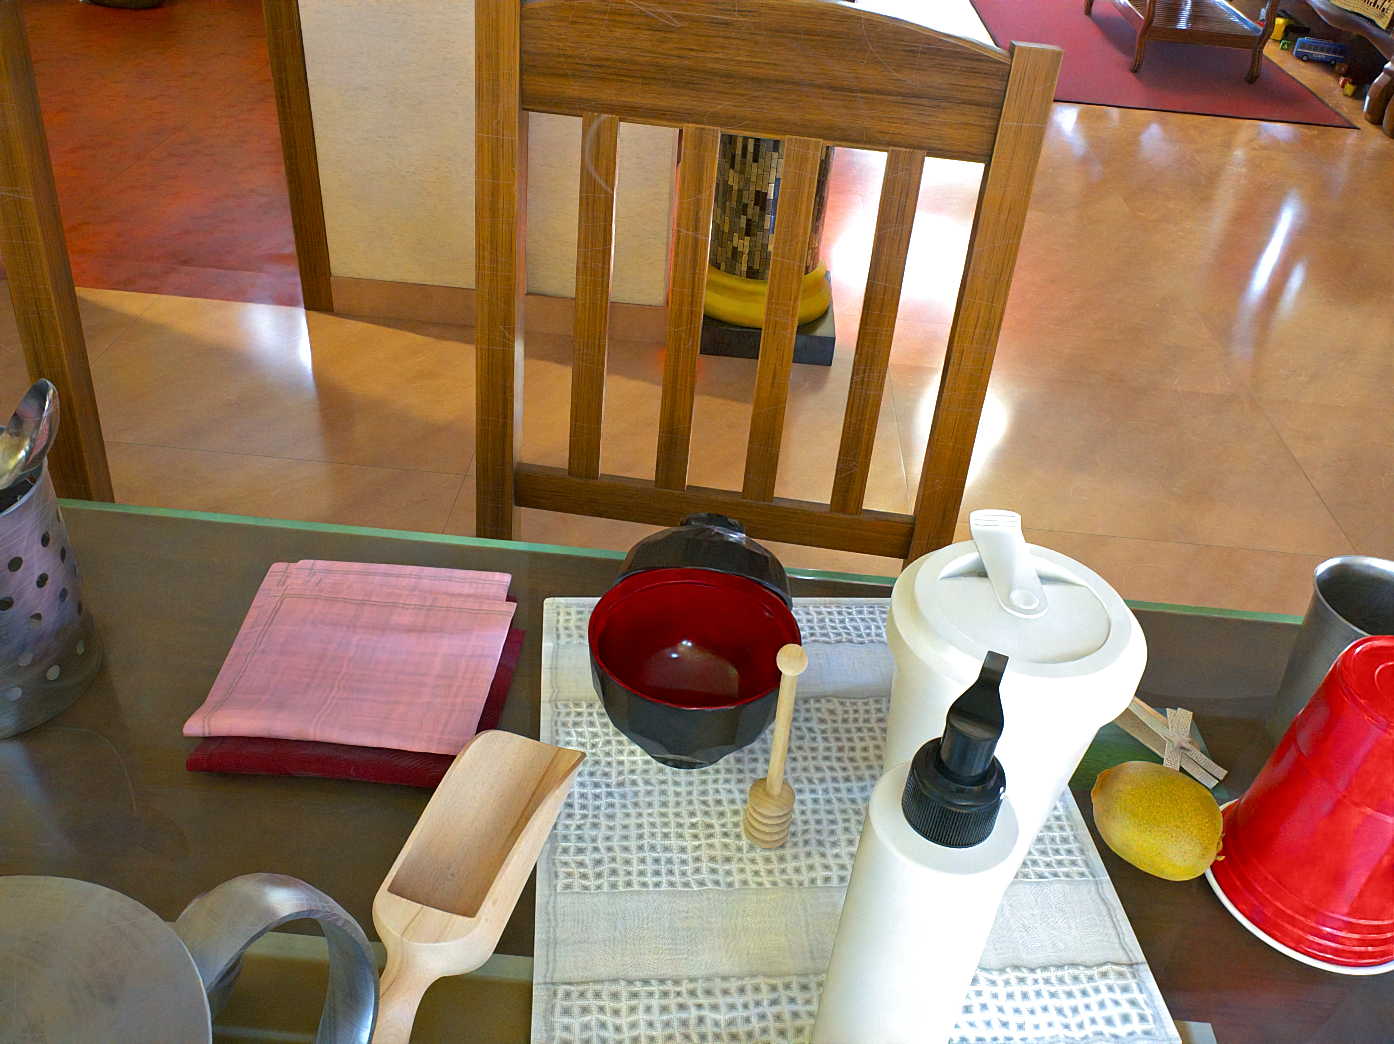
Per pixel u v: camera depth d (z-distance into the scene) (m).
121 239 2.750
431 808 0.468
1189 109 4.319
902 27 0.825
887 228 0.903
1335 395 2.552
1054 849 0.522
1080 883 0.508
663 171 2.347
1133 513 2.118
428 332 2.485
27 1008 0.225
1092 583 0.443
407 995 0.417
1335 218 3.481
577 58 0.867
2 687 0.517
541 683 0.583
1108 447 2.301
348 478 2.029
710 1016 0.445
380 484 2.021
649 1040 0.435
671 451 1.017
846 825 0.524
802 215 0.906
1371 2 4.416
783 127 0.877
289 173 2.346
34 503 0.500
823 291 2.523
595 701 0.576
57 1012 0.225
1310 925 0.483
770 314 0.947
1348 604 0.576
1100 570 1.970
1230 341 2.735
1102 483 2.192
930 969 0.357
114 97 3.570
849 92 0.855
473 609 0.616
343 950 0.320
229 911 0.272
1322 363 2.676
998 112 0.850
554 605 0.632
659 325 2.493
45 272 0.909
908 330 2.660
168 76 3.776
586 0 0.842
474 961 0.434
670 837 0.512
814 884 0.497
